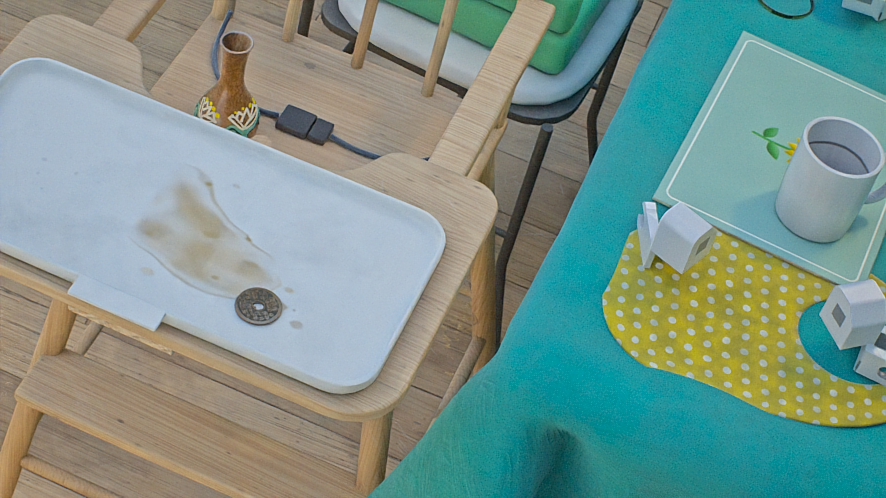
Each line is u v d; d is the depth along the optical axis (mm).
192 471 1873
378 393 1422
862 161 1672
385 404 1416
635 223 1658
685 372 1547
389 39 2230
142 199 1509
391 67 2866
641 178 1694
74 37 1632
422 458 1647
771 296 1626
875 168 1645
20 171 1505
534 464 1559
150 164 1538
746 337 1588
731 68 1832
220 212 1515
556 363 1514
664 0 3113
